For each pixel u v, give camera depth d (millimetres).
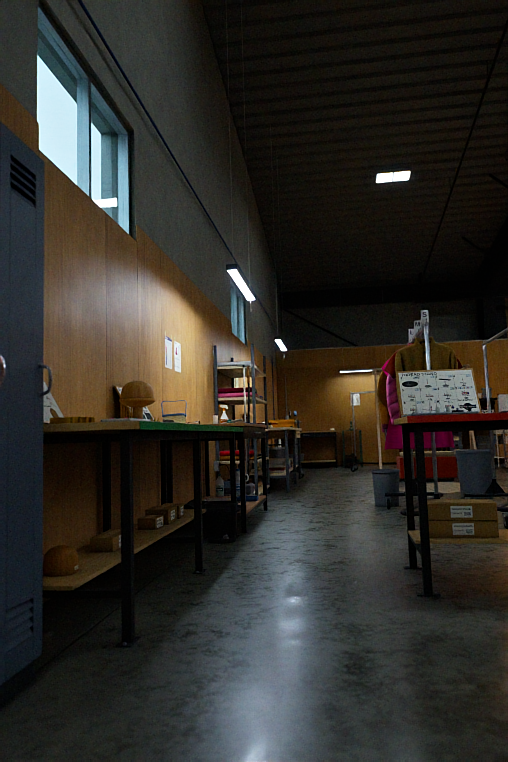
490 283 14495
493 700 1708
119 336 4060
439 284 16020
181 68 6244
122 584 2299
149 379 4670
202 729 1591
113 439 3706
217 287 7667
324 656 2087
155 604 2810
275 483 9719
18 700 1806
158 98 5324
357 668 1971
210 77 7833
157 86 5309
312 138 10117
